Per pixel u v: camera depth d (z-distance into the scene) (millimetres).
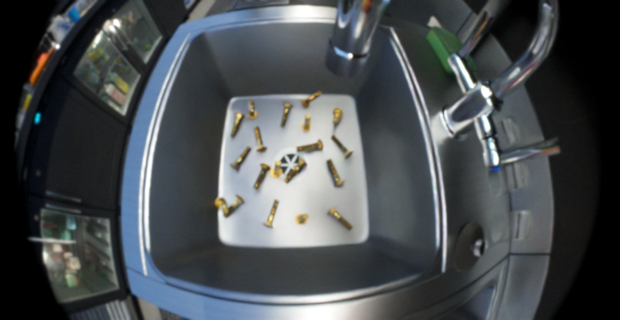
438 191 165
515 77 79
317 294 133
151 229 138
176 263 156
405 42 231
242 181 352
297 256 265
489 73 198
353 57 89
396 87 237
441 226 154
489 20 89
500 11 110
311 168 369
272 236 325
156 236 144
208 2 1415
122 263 560
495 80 106
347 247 307
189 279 130
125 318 355
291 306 126
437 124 189
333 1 514
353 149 387
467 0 187
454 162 176
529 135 130
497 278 128
